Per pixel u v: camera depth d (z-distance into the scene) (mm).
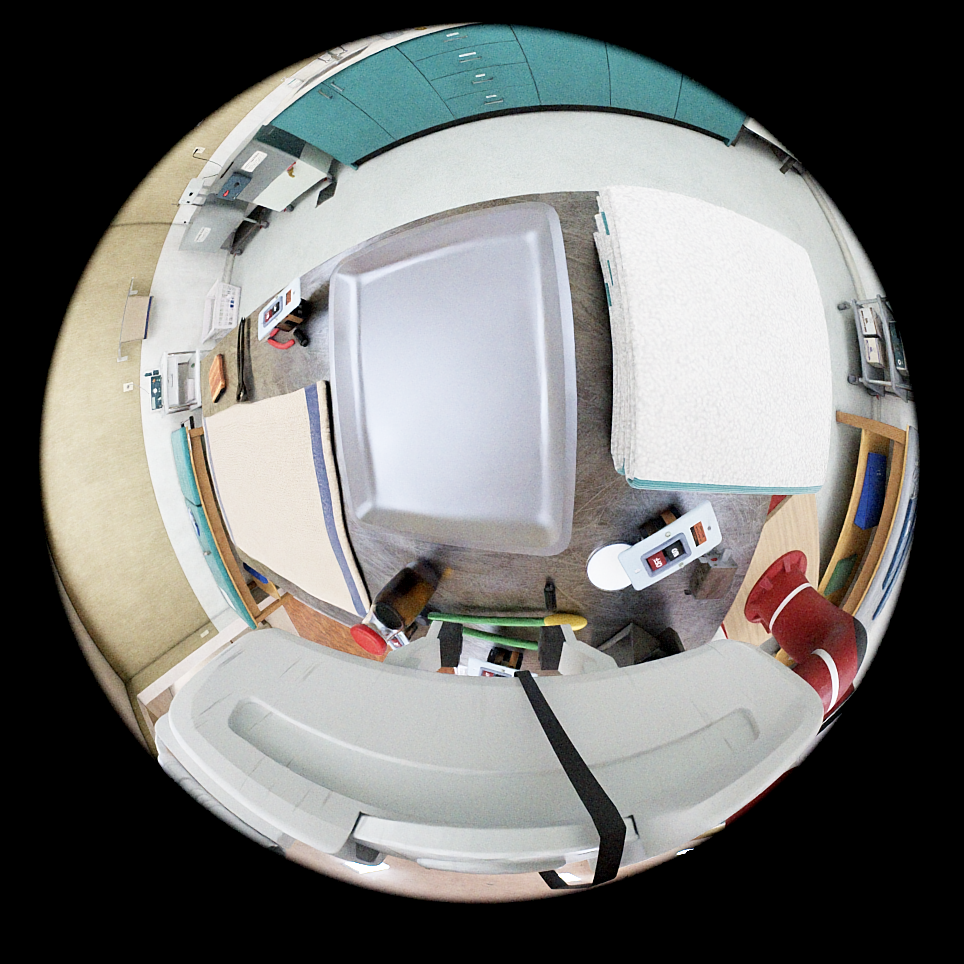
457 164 828
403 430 308
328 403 337
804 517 260
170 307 1018
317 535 417
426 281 253
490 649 368
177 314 1132
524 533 279
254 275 1445
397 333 280
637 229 108
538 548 263
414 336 275
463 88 353
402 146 833
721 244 87
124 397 764
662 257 109
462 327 257
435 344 270
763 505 194
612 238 123
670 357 127
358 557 401
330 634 2300
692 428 132
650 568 224
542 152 693
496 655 345
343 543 392
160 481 1241
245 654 52
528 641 326
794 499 269
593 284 208
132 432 908
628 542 258
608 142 551
